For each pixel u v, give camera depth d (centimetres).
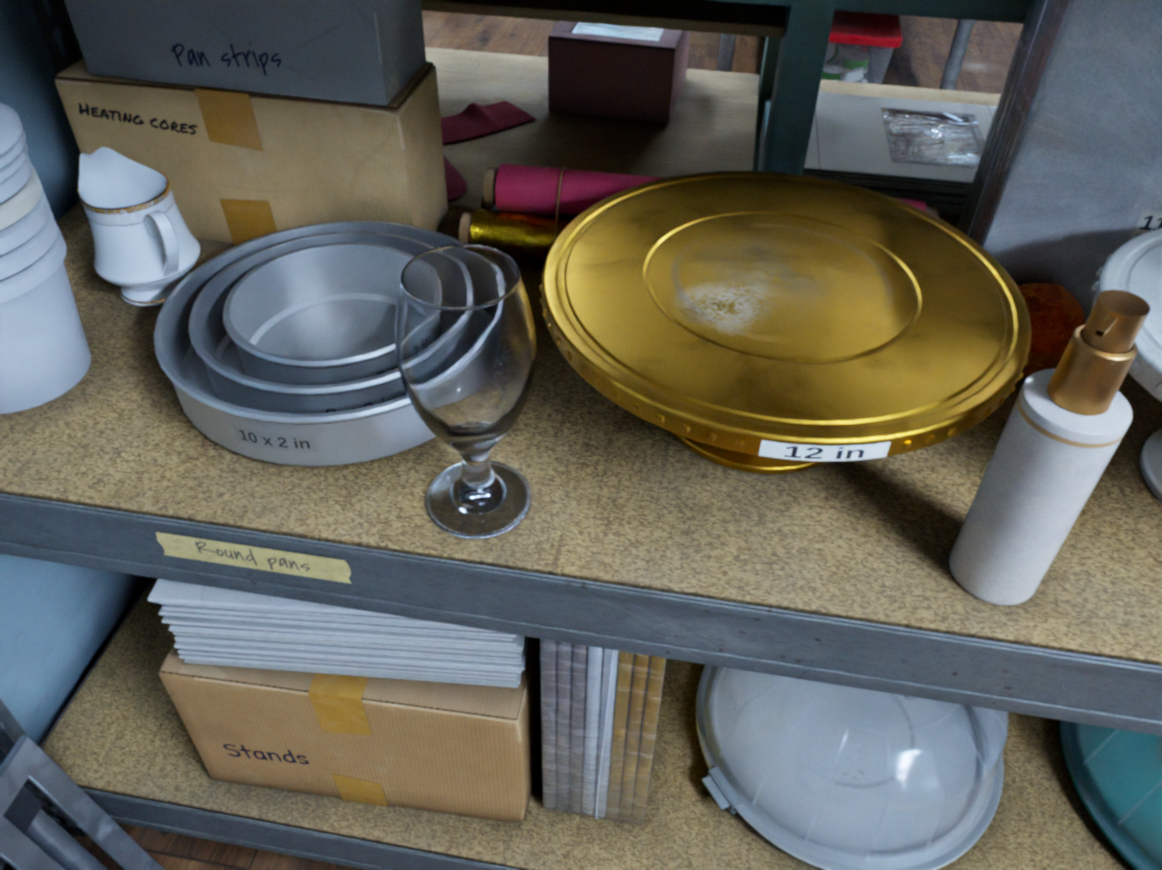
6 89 85.2
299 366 64.9
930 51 290.0
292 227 85.0
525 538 60.7
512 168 83.2
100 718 100.7
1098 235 73.2
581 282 62.8
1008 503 52.7
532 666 84.5
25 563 95.8
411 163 80.0
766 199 72.0
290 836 93.6
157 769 96.4
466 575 60.0
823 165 109.5
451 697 80.9
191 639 79.8
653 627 60.2
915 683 59.3
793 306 61.1
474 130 124.0
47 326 67.2
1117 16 62.8
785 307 61.0
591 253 65.6
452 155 119.0
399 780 89.8
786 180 74.7
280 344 74.4
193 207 85.4
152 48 76.2
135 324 77.7
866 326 59.5
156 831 103.4
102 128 81.5
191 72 76.9
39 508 63.1
